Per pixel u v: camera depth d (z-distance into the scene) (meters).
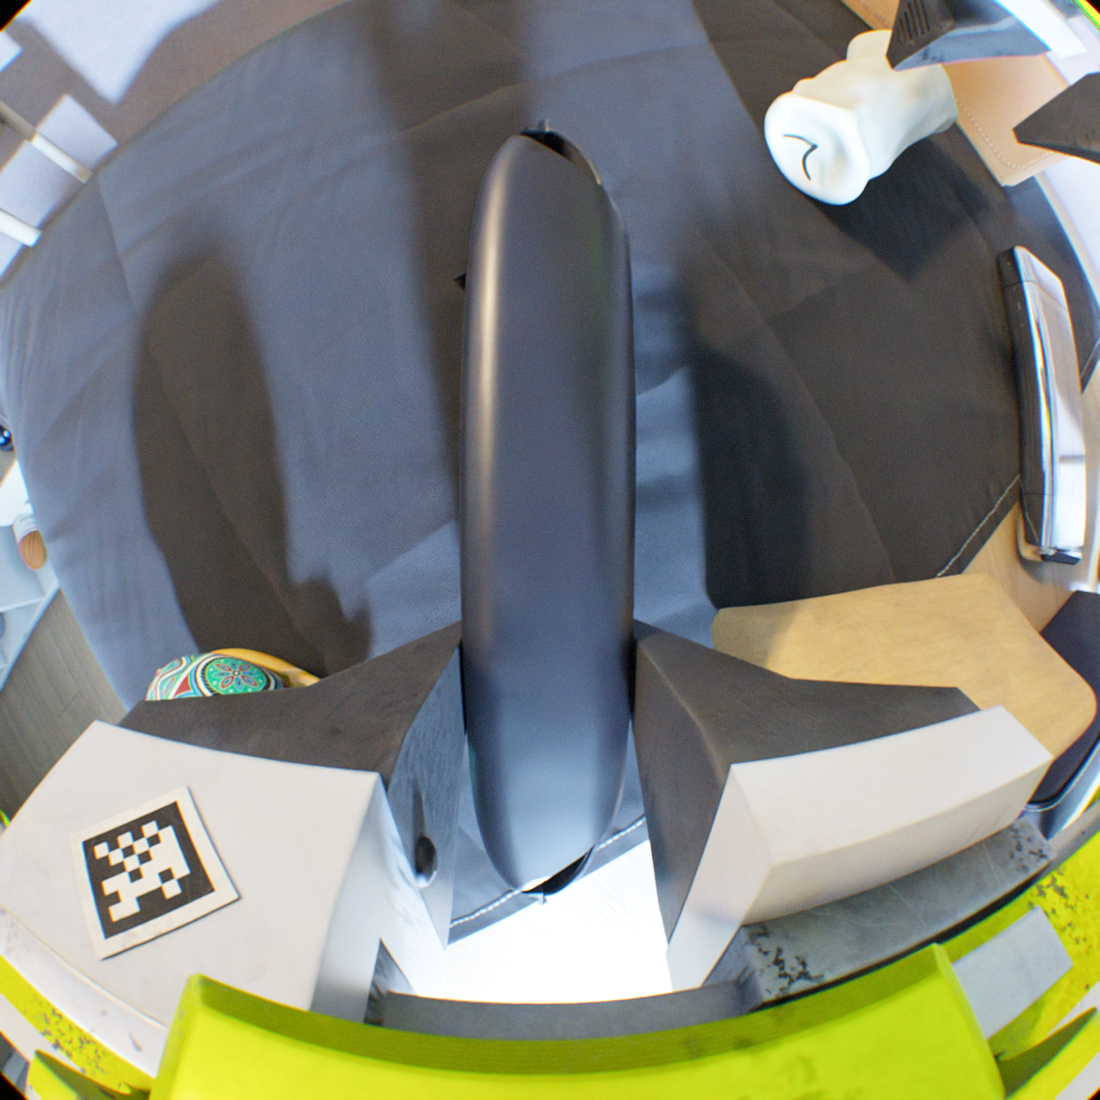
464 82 0.122
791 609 0.143
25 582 0.656
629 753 0.150
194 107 0.104
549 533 0.074
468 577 0.076
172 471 0.125
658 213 0.135
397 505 0.136
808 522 0.149
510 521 0.073
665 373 0.139
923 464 0.153
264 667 0.118
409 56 0.117
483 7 0.116
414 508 0.136
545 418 0.073
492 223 0.069
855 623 0.131
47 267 0.101
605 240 0.071
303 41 0.106
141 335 0.119
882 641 0.124
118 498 0.122
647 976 0.165
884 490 0.152
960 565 0.159
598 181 0.075
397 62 0.117
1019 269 0.133
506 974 0.158
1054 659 0.103
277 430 0.130
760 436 0.145
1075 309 0.163
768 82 0.132
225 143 0.113
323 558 0.134
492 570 0.074
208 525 0.129
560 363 0.072
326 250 0.125
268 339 0.126
